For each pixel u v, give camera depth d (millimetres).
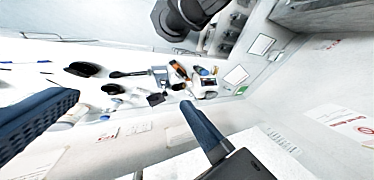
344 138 540
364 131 482
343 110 533
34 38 434
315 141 646
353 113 506
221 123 702
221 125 684
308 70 643
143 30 943
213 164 63
